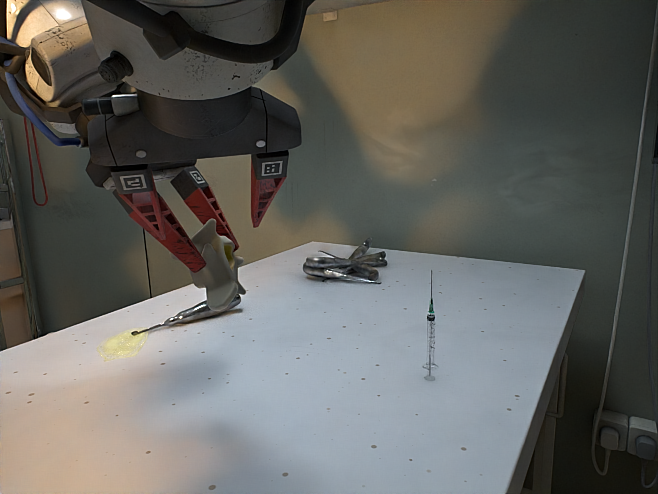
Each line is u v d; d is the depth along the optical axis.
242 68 0.221
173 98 0.223
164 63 0.207
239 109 0.264
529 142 1.097
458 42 1.133
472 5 1.102
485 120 1.136
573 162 1.060
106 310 2.071
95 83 0.400
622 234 1.040
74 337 0.743
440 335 0.716
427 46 1.170
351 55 1.275
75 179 1.999
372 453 0.456
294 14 0.198
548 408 1.073
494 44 1.095
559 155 1.072
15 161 2.161
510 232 1.157
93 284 2.082
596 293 1.089
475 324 0.753
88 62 0.372
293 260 1.168
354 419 0.510
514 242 1.157
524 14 1.053
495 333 0.718
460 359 0.639
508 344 0.680
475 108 1.142
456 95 1.158
